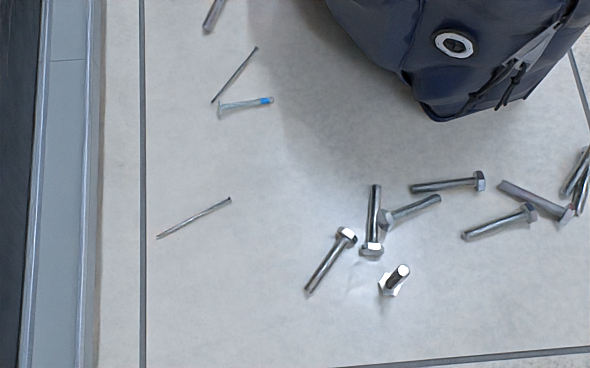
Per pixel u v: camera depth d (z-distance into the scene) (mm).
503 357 470
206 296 483
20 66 392
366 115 541
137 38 568
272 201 512
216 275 489
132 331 473
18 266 364
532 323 477
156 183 517
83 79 429
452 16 397
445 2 389
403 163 525
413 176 521
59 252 385
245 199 512
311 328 475
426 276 490
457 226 505
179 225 499
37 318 370
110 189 515
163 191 514
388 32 436
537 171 523
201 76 554
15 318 354
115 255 494
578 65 561
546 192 516
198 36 570
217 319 476
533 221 492
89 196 399
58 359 362
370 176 520
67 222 392
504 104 487
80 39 441
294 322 476
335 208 510
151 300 481
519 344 472
